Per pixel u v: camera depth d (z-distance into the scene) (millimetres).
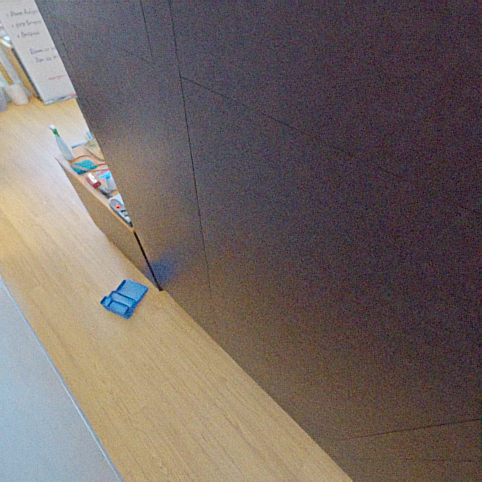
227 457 1742
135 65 654
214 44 455
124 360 2099
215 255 987
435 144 316
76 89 1010
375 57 309
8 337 1710
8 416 1143
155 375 2036
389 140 349
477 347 434
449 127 298
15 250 2728
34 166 3559
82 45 782
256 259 787
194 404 1922
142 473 1692
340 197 455
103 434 1811
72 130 4104
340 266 553
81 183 2031
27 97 4600
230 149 585
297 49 365
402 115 323
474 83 266
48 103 3030
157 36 541
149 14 522
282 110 437
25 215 3023
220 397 1951
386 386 688
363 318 596
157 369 2062
